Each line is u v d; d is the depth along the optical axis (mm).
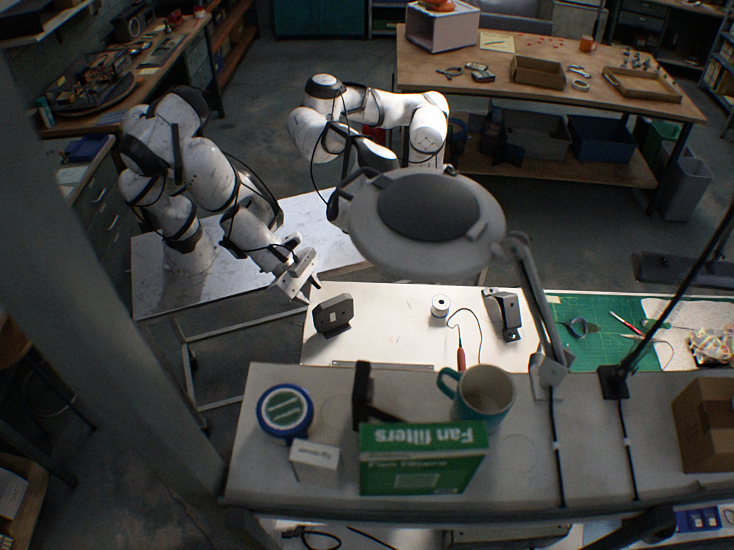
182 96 937
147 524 1705
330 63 4270
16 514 1513
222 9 3857
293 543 949
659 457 641
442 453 503
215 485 617
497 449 668
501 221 670
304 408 667
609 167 2904
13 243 244
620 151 2857
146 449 483
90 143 1963
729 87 3948
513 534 840
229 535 829
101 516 1708
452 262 616
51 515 1684
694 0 3977
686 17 4378
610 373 736
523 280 632
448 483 587
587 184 3109
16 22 1726
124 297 2235
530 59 2440
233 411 2058
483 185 3075
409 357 1260
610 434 673
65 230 294
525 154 2922
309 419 657
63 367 355
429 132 1335
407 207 662
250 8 4842
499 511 582
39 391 2077
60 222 287
